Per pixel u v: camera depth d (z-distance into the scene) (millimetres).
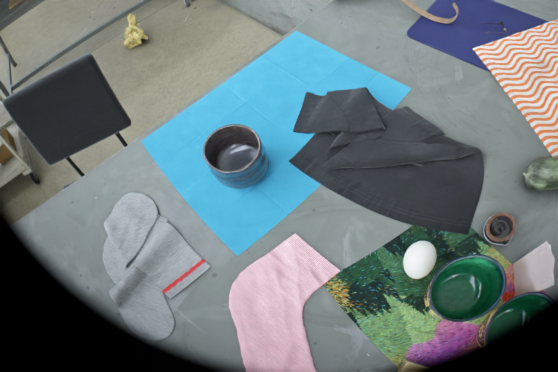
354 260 368
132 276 310
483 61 646
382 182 470
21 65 2063
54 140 760
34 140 712
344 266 362
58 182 1237
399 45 726
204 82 1873
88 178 475
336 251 383
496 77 606
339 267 361
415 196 440
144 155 532
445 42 710
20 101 671
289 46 759
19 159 1095
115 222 401
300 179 491
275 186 483
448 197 428
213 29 2280
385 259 363
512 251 324
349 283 338
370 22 801
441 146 481
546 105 526
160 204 449
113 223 398
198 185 485
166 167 513
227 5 2505
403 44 727
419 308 287
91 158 1405
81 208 416
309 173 497
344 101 598
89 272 310
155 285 320
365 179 478
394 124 546
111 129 884
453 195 429
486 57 654
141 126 1609
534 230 340
